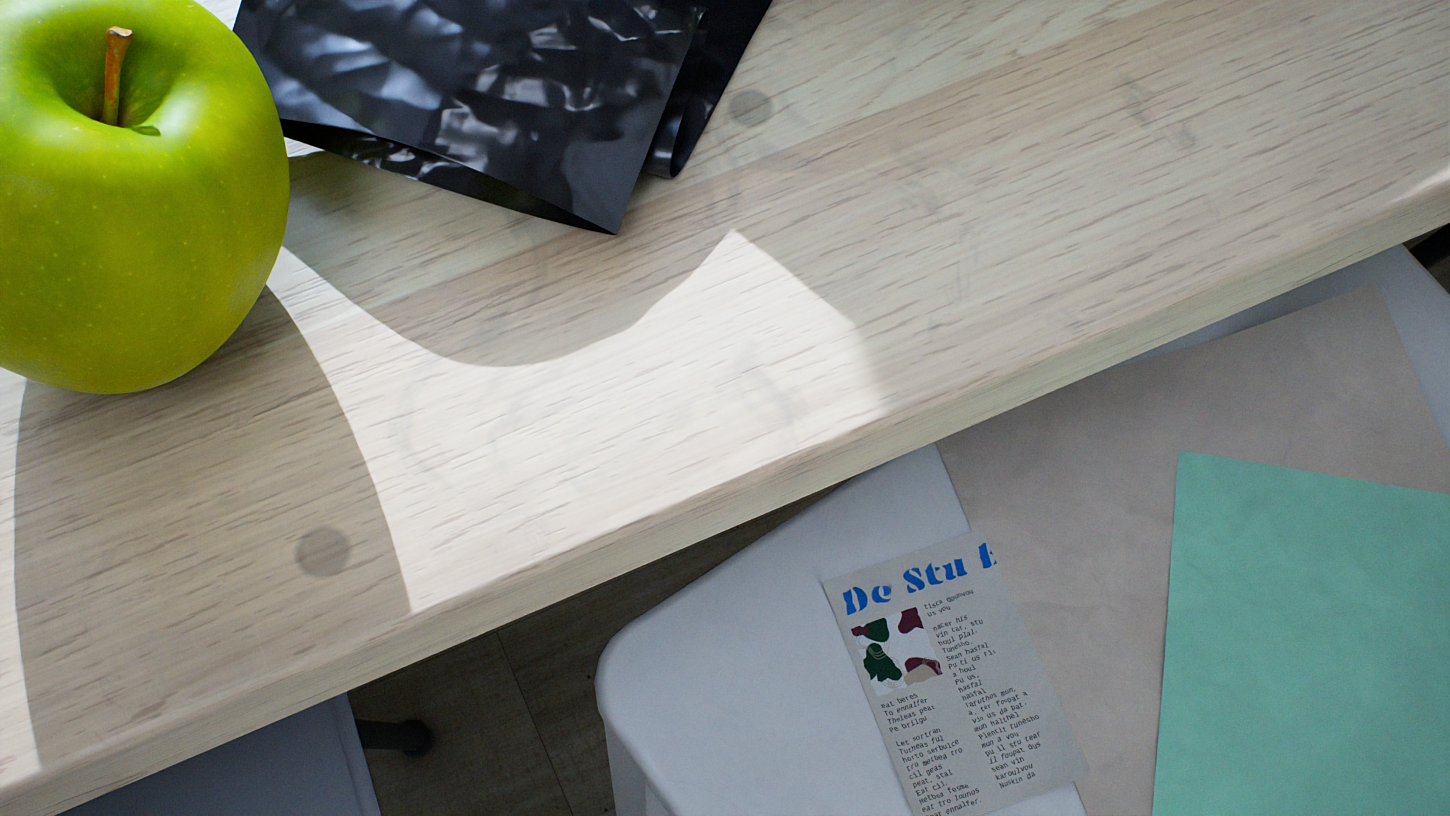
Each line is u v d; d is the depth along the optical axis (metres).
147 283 0.347
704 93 0.446
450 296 0.425
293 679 0.387
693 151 0.442
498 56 0.422
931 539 0.699
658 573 1.174
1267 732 0.661
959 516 0.703
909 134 0.443
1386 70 0.450
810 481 0.421
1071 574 0.691
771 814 0.652
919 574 0.692
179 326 0.362
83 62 0.350
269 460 0.406
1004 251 0.428
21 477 0.405
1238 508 0.701
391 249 0.431
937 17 0.459
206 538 0.398
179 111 0.354
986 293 0.423
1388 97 0.447
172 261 0.348
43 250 0.336
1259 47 0.454
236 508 0.401
